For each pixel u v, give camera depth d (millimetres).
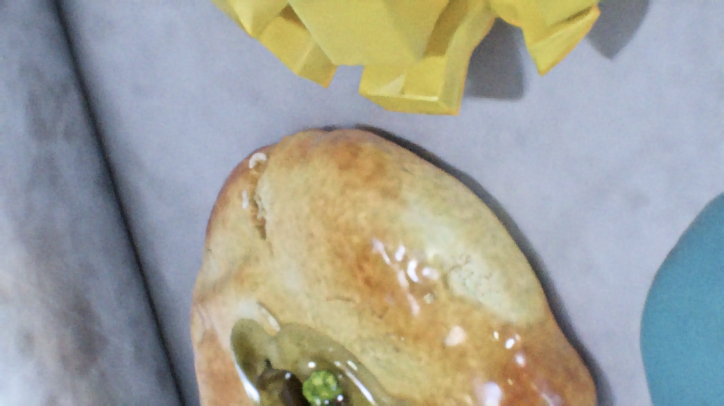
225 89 342
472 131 310
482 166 311
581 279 307
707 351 118
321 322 319
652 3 282
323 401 319
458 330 305
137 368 367
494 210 313
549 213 306
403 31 276
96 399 360
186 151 353
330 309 316
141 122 358
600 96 293
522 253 311
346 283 312
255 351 328
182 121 351
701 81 281
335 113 327
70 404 356
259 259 324
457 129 312
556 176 303
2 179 348
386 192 308
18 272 349
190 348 371
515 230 312
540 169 304
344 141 316
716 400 118
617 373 309
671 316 121
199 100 346
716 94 280
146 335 369
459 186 311
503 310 304
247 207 325
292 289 321
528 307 306
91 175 362
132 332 367
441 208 307
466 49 292
